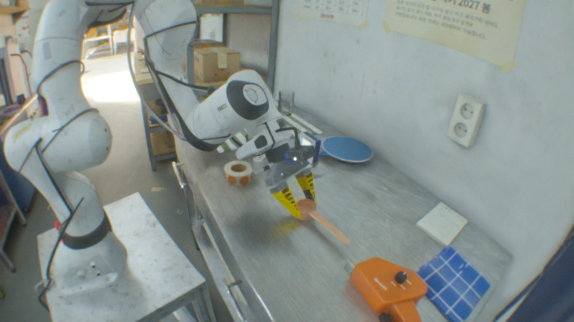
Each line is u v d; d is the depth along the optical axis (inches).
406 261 19.09
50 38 12.39
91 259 18.22
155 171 84.97
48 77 12.77
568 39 10.75
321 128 40.90
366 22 30.62
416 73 26.50
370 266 16.68
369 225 22.79
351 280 17.40
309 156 20.98
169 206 70.86
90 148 14.44
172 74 19.46
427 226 22.24
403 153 30.81
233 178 26.11
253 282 17.12
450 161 25.02
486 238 20.95
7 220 43.25
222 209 23.43
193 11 17.33
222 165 29.73
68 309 15.90
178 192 76.65
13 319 30.08
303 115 45.20
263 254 19.40
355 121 37.24
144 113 74.17
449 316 14.06
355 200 25.88
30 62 109.74
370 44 31.25
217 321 43.76
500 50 16.99
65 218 16.09
